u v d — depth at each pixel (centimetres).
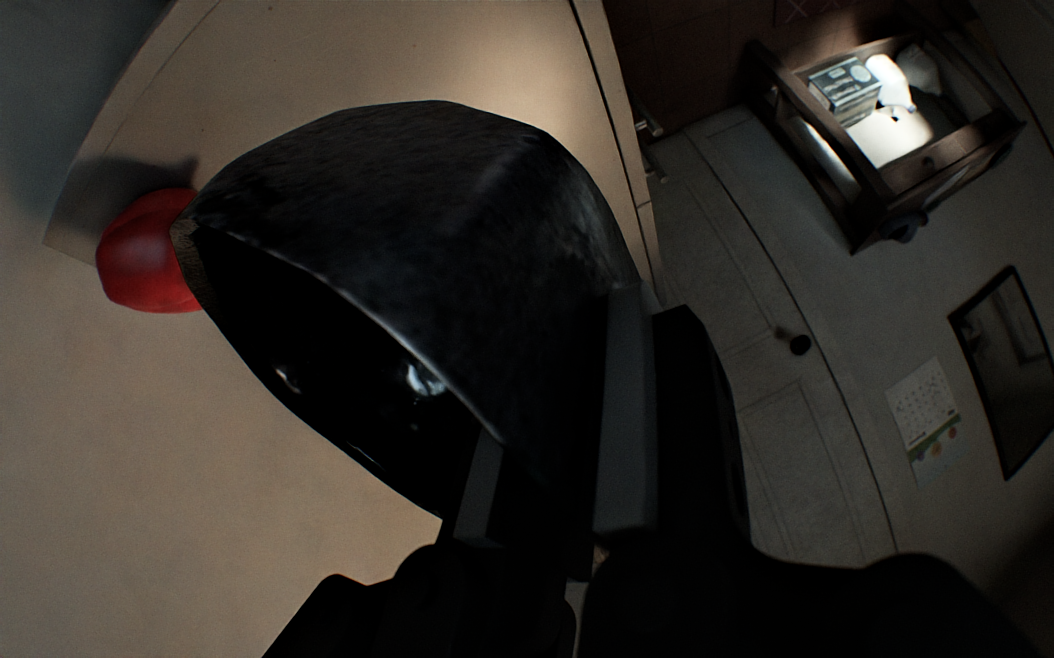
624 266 8.0
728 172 148.0
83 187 14.7
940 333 106.2
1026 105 87.7
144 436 21.0
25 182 13.7
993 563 70.6
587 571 5.2
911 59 107.6
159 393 23.9
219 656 16.7
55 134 16.7
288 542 29.3
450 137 6.5
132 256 16.0
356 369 14.0
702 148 154.1
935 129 120.6
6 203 11.7
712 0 102.9
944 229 112.7
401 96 22.3
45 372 14.1
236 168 5.9
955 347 102.4
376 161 5.8
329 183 5.3
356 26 17.0
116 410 19.4
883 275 119.6
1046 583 44.0
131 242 15.9
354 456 13.4
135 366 22.5
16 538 7.0
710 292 140.0
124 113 13.4
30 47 11.2
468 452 5.9
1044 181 90.7
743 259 138.9
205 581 19.8
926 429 100.3
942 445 96.0
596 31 22.6
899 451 102.9
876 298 119.0
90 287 19.9
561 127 29.5
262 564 25.5
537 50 22.6
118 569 13.7
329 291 12.9
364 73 19.8
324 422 13.0
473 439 6.1
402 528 44.5
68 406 15.3
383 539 40.6
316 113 20.7
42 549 8.7
